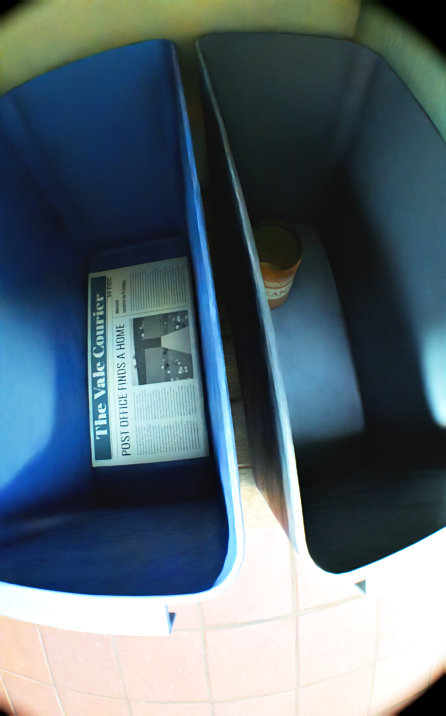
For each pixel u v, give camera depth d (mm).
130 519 348
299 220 532
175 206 477
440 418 271
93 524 327
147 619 149
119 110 310
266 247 482
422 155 226
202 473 456
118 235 517
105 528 303
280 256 490
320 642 423
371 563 129
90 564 185
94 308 509
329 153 393
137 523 322
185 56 327
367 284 402
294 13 260
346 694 383
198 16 270
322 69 270
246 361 304
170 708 403
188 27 284
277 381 152
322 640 424
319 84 290
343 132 352
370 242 373
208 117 254
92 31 264
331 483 391
